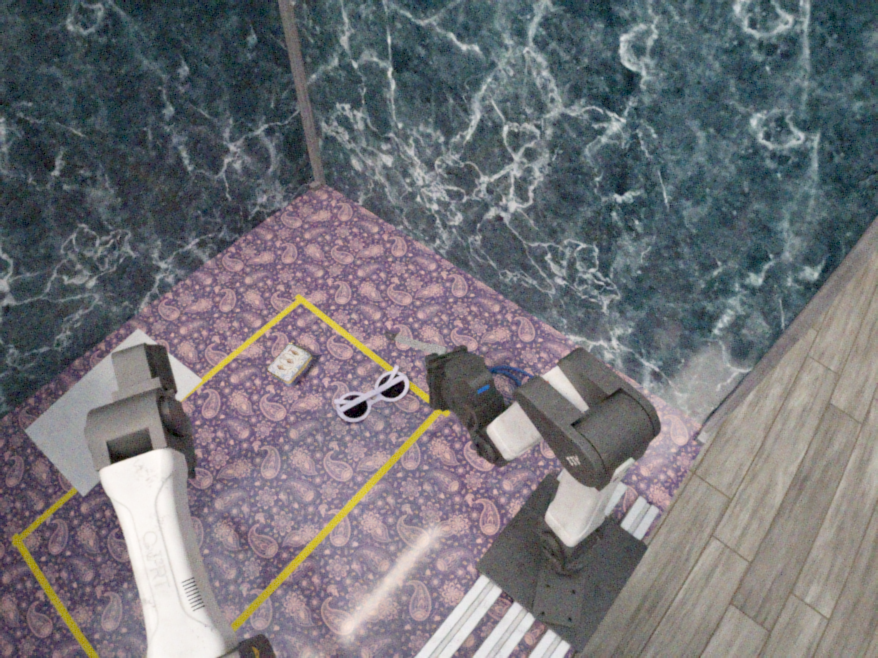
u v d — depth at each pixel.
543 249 1.004
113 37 0.811
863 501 1.744
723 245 0.742
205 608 0.432
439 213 1.147
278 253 1.256
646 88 0.672
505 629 0.783
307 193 1.371
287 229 1.300
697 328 0.872
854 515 1.718
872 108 0.506
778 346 0.758
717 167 0.675
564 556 0.731
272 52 1.067
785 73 0.547
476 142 0.941
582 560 0.766
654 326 0.936
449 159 1.016
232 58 1.004
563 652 0.764
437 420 1.022
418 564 0.875
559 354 1.104
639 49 0.644
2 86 0.719
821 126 0.555
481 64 0.822
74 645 0.786
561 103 0.774
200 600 0.432
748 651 1.494
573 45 0.700
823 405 1.962
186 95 0.973
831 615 1.539
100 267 1.025
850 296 2.265
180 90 0.958
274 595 0.844
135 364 0.545
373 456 0.981
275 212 1.329
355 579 0.861
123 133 0.917
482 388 0.768
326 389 1.058
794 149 0.592
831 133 0.552
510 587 0.812
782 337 0.745
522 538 0.855
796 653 1.482
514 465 0.972
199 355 1.099
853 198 0.578
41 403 1.031
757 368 0.810
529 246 1.025
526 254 1.046
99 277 1.035
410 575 0.865
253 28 1.002
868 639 1.487
